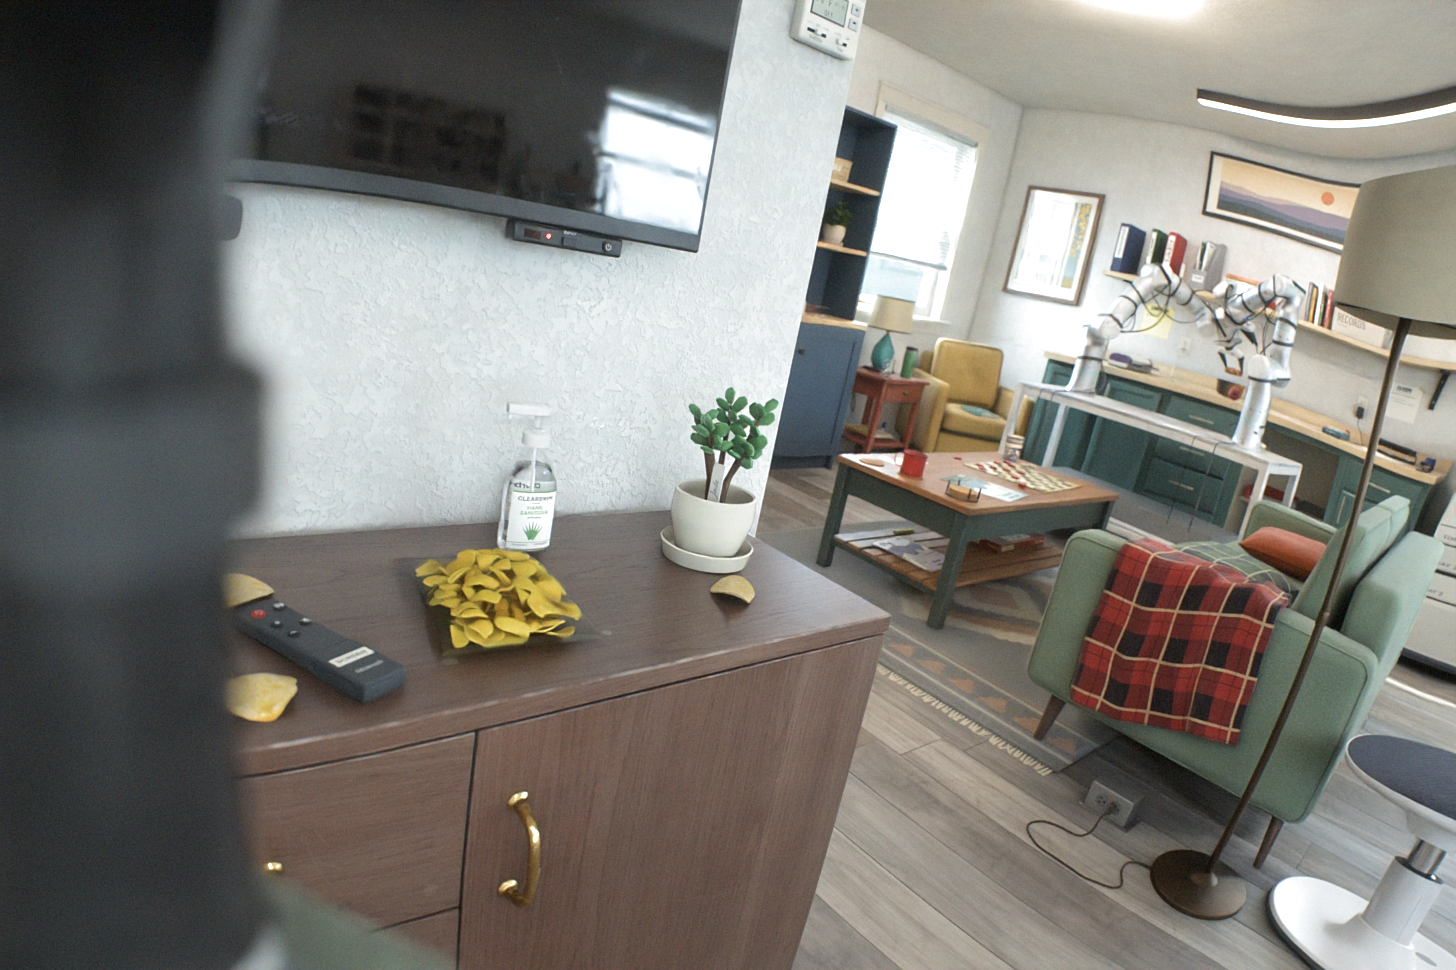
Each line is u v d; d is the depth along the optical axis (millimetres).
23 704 56
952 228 5476
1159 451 4352
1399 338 1317
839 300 4753
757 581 1034
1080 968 1412
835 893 1549
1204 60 3218
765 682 900
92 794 60
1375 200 1256
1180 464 4284
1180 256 4631
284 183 740
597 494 1194
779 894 1070
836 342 4527
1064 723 2355
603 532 1100
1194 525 3756
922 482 2936
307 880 621
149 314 54
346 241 876
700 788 890
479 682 702
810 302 4800
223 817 73
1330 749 1581
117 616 58
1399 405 3715
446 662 722
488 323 1007
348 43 726
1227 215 4449
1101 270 5132
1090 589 2061
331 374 913
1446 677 3267
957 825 1818
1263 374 3431
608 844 828
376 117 771
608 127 924
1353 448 3491
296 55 699
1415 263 1191
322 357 901
